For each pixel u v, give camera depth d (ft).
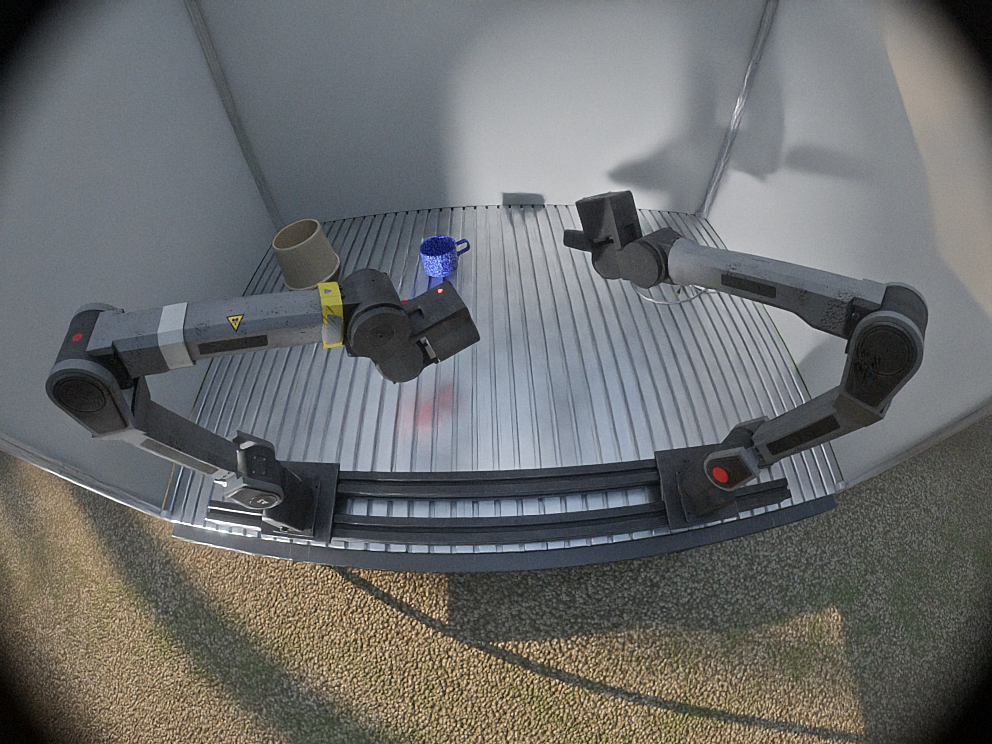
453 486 1.841
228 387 2.368
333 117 2.602
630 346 2.492
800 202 2.062
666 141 2.868
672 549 1.722
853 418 0.782
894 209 1.271
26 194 0.854
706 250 1.120
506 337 2.557
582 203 1.394
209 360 2.497
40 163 0.886
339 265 2.975
